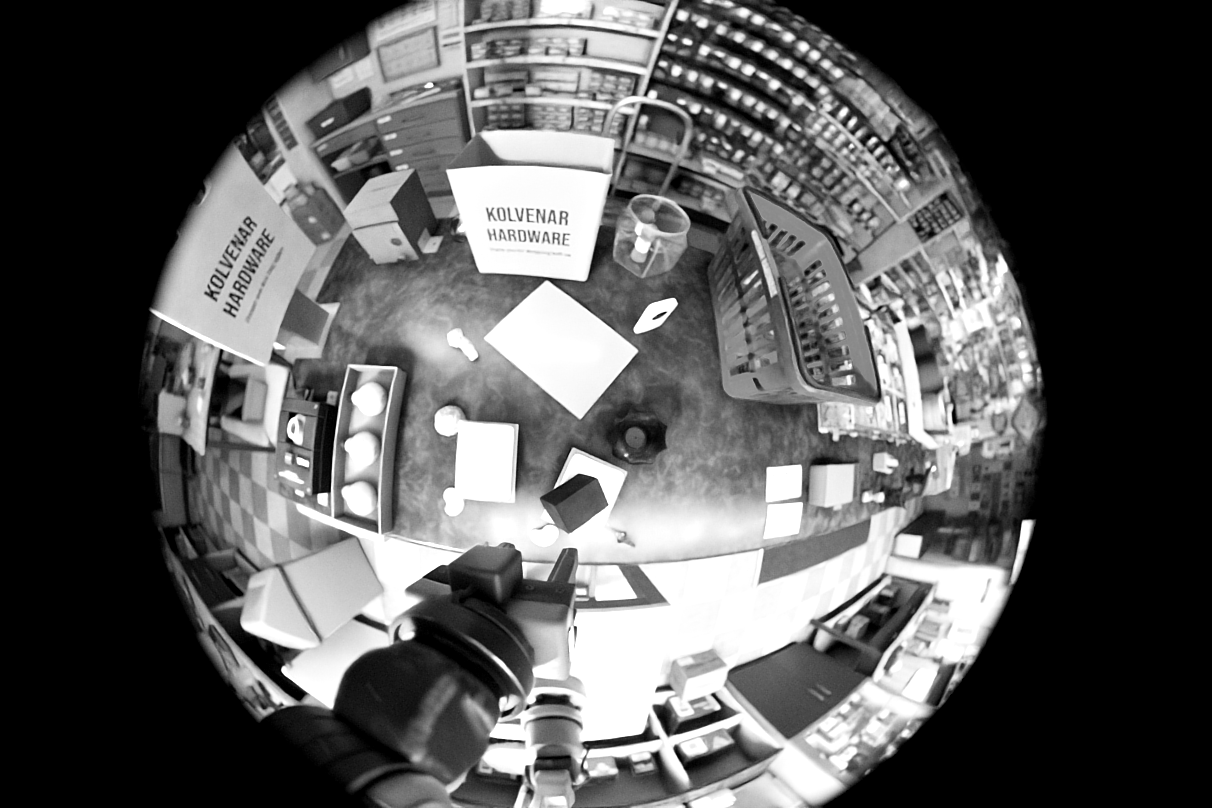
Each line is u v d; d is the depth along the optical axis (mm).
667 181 1023
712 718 816
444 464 406
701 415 488
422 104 584
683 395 488
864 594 1497
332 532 995
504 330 445
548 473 431
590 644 366
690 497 461
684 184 1476
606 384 458
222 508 667
